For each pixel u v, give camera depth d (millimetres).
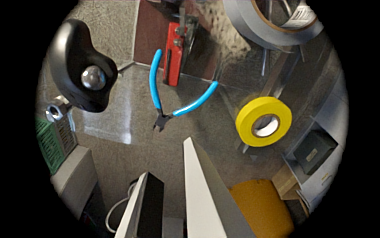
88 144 1537
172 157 1645
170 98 1246
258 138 221
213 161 1691
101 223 3019
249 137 220
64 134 1384
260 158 287
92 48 158
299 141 1423
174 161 1682
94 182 1782
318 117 1232
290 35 115
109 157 1648
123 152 1599
